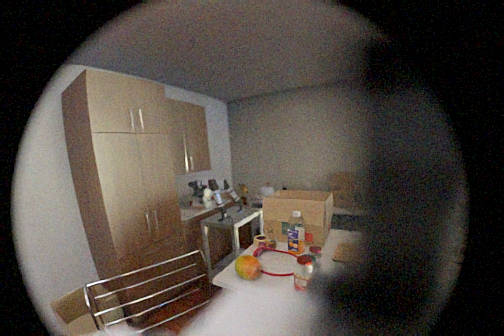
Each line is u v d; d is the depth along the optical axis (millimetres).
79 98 1340
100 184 1434
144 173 1758
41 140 1456
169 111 2271
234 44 1729
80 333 1366
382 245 71
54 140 1556
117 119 1496
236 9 1225
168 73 2233
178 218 2146
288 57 2042
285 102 3250
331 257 1160
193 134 2643
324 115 3006
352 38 52
